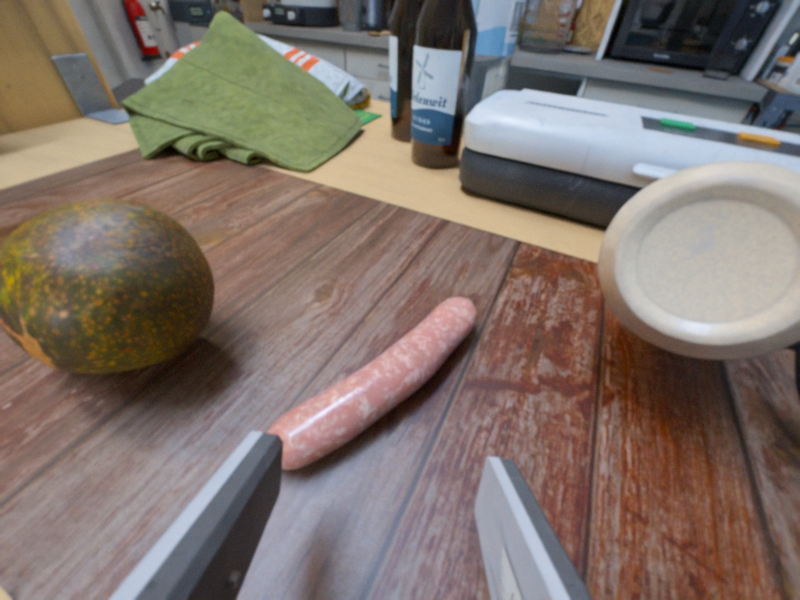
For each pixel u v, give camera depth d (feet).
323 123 1.311
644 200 0.412
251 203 0.957
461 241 0.872
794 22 3.925
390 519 0.402
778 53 3.918
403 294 0.706
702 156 0.765
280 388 0.525
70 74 1.373
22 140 1.230
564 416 0.517
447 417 0.505
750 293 0.356
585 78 4.168
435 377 0.557
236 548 0.210
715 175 0.363
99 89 1.474
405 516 0.406
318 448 0.409
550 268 0.806
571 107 0.998
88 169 1.065
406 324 0.642
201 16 10.082
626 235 0.417
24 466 0.418
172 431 0.464
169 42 10.307
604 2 4.974
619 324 0.677
